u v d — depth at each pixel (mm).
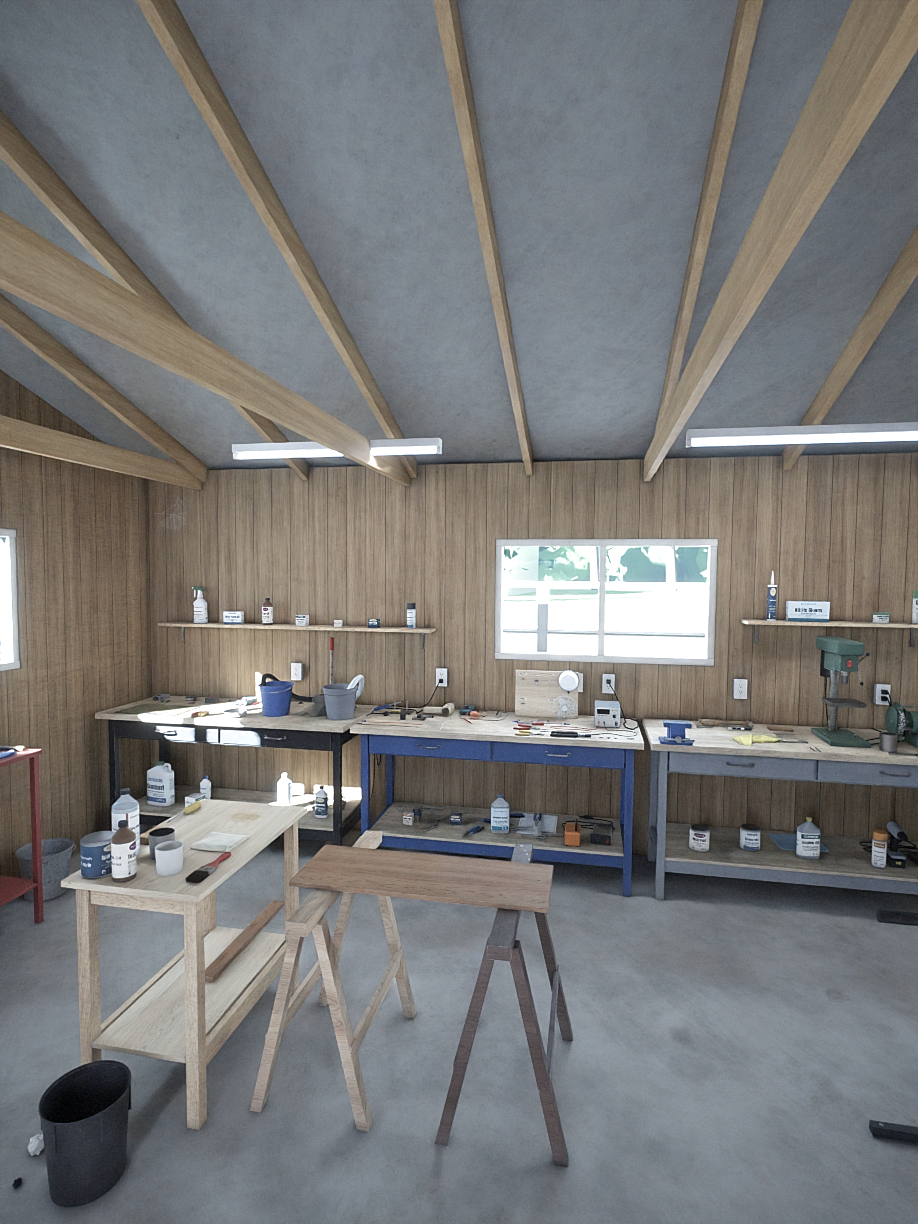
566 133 2104
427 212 2436
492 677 4360
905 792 3918
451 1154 2032
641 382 3374
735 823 4114
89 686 4276
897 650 3884
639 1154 2037
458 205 2397
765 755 3441
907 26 709
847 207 2299
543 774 4330
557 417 3751
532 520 4253
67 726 4101
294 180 2339
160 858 2161
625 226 2439
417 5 1780
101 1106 2045
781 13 1742
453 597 4381
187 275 2837
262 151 2236
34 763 3297
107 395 3705
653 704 4170
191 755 4822
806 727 3961
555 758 3709
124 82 2037
